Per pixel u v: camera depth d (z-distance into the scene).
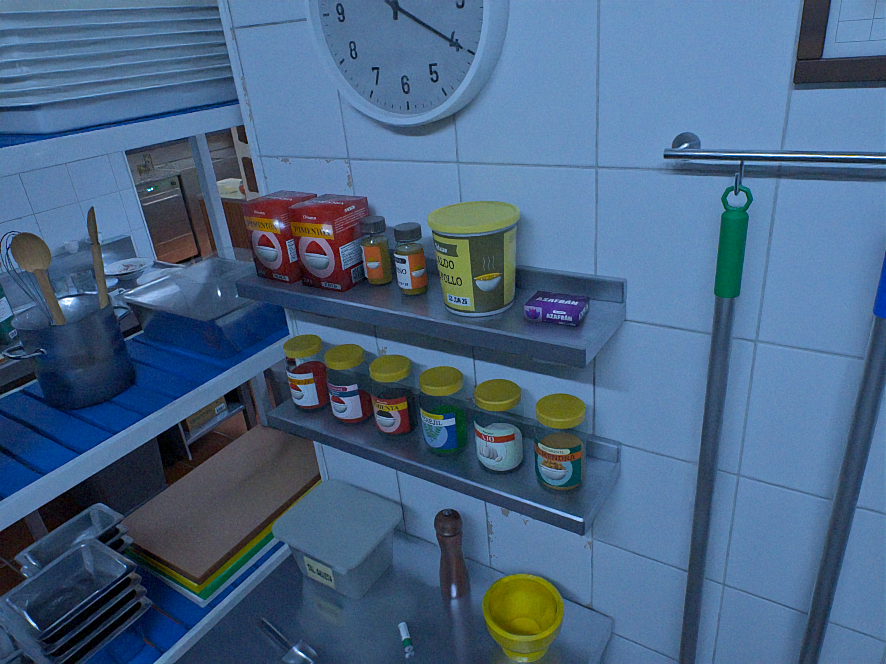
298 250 0.966
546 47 0.759
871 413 0.664
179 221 5.479
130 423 1.039
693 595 0.889
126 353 1.148
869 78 0.592
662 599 1.017
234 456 1.570
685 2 0.662
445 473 0.952
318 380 1.122
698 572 0.868
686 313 0.800
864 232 0.659
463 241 0.778
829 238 0.678
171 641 1.187
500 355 0.993
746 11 0.636
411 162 0.935
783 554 0.864
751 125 0.675
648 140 0.739
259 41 0.999
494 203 0.855
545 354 0.759
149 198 5.214
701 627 0.996
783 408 0.781
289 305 0.988
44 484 0.918
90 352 1.070
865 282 0.677
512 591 1.065
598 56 0.731
